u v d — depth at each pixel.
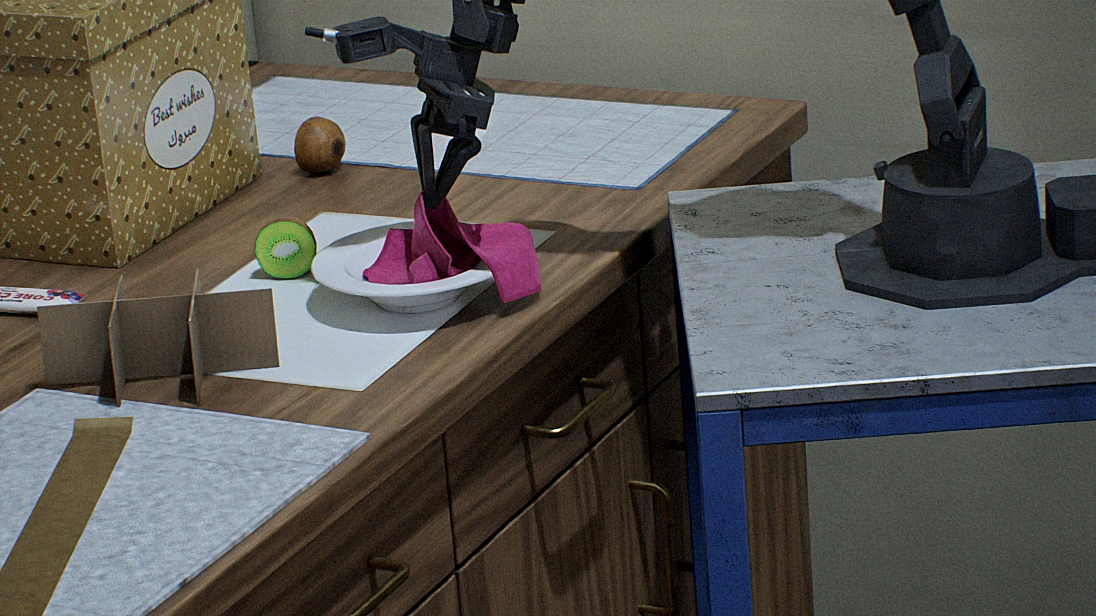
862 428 2.272
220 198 2.855
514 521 2.554
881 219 2.585
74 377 2.441
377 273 2.576
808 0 3.019
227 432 2.321
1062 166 2.675
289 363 2.454
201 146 2.815
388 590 2.280
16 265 2.737
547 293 2.558
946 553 3.185
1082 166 2.671
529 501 2.585
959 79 2.395
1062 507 3.099
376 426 2.319
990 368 2.259
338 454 2.264
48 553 2.142
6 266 2.736
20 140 2.697
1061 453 3.077
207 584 2.087
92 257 2.712
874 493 3.199
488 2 2.533
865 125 3.042
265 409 2.369
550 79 3.196
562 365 2.606
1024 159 2.454
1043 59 2.925
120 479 2.254
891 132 3.031
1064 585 3.133
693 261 2.526
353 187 2.866
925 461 3.155
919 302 2.383
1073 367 2.252
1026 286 2.386
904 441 3.158
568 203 2.771
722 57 3.089
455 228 2.539
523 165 2.883
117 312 2.419
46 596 2.076
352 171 2.912
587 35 3.154
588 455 2.673
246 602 2.174
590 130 2.968
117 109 2.679
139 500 2.215
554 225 2.718
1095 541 3.096
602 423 2.692
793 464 3.126
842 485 3.214
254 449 2.286
